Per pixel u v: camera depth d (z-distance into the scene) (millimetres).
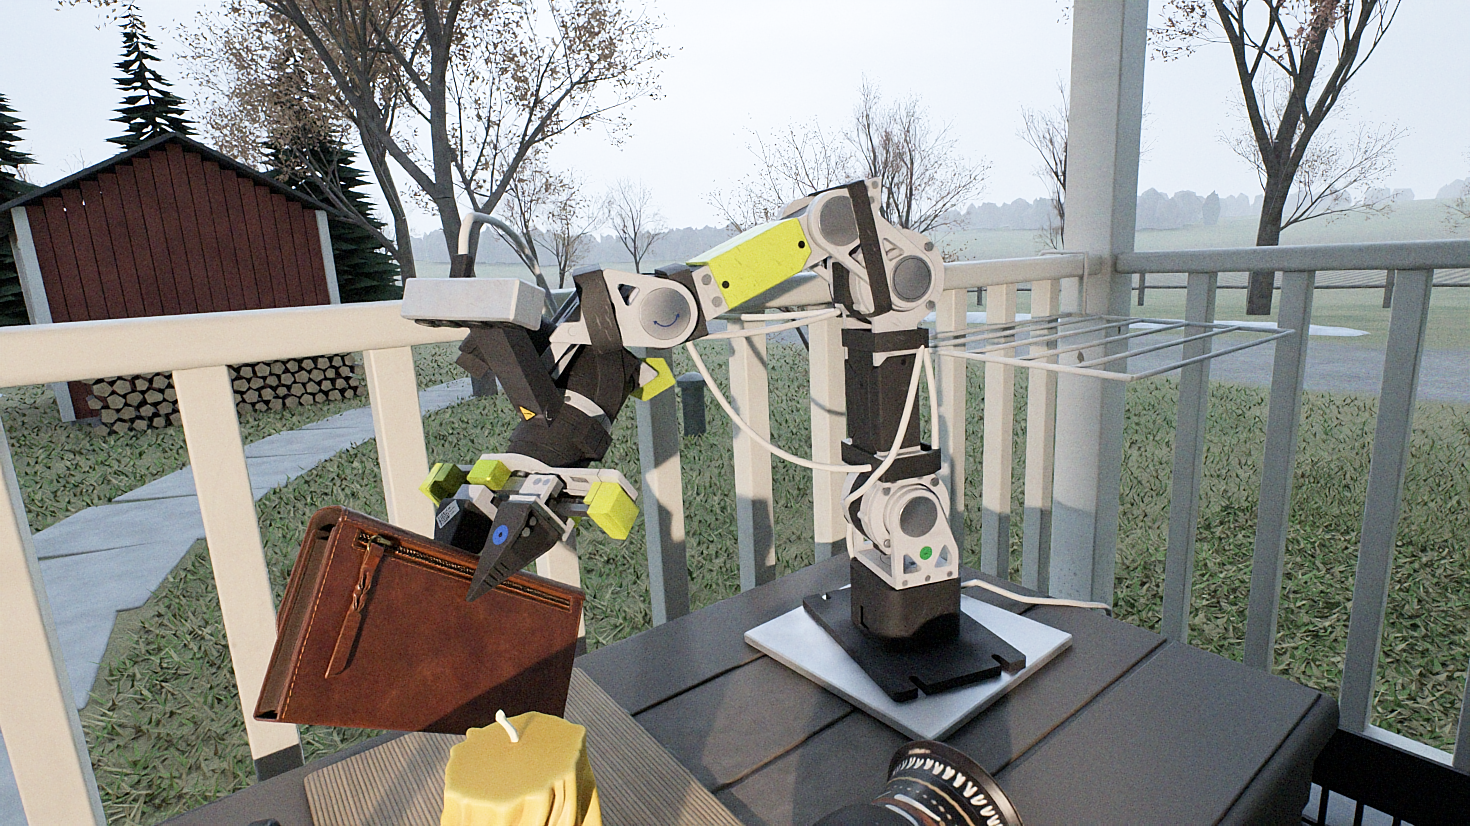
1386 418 1032
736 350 851
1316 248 1053
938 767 394
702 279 520
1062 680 602
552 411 487
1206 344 1207
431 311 426
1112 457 1377
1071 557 1425
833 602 715
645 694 612
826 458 951
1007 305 1148
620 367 518
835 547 977
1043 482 1288
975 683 585
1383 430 1037
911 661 605
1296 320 1097
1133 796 473
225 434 546
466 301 416
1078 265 1235
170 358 508
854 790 490
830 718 568
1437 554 2815
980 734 540
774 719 570
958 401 1103
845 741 540
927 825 362
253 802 508
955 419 1104
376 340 587
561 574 733
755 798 488
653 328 503
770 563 908
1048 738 537
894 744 534
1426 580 2632
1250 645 1220
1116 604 2555
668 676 637
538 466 468
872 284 549
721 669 644
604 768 518
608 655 676
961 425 1116
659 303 501
